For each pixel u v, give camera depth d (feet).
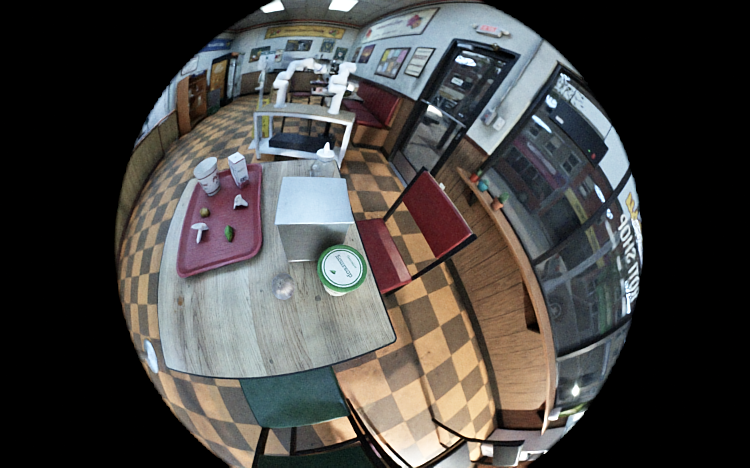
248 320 0.822
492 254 3.645
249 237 1.100
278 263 1.120
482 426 2.277
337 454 0.554
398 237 5.049
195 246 0.810
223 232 1.005
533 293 2.215
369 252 2.580
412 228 5.489
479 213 3.850
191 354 0.411
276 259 1.128
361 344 1.048
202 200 1.000
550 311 2.199
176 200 2.397
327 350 0.945
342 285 0.904
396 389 2.764
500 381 2.982
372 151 7.464
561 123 0.994
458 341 3.903
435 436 2.066
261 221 1.221
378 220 2.994
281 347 0.834
